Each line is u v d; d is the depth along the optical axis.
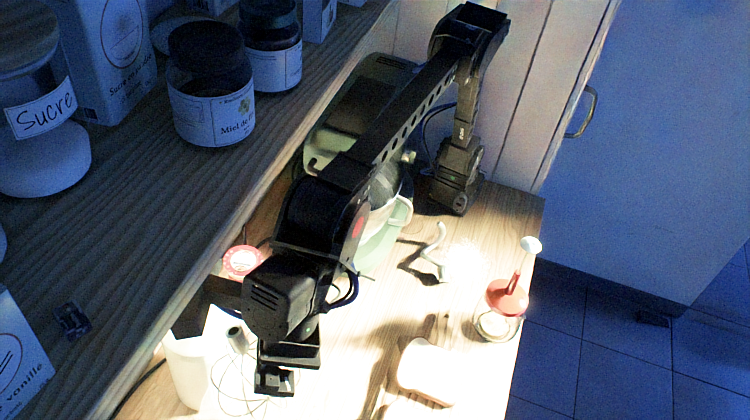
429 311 1.120
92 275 0.464
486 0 1.112
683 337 2.238
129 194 0.528
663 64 1.689
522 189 1.380
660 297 2.275
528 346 2.151
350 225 0.557
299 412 0.959
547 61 1.149
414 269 1.189
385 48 1.259
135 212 0.513
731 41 1.585
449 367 1.010
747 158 1.786
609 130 1.887
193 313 0.591
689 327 2.273
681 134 1.810
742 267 2.521
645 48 1.678
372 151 0.641
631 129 1.858
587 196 2.088
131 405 0.944
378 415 0.953
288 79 0.635
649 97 1.769
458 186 1.264
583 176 2.038
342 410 0.968
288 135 0.604
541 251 2.343
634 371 2.116
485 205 1.336
